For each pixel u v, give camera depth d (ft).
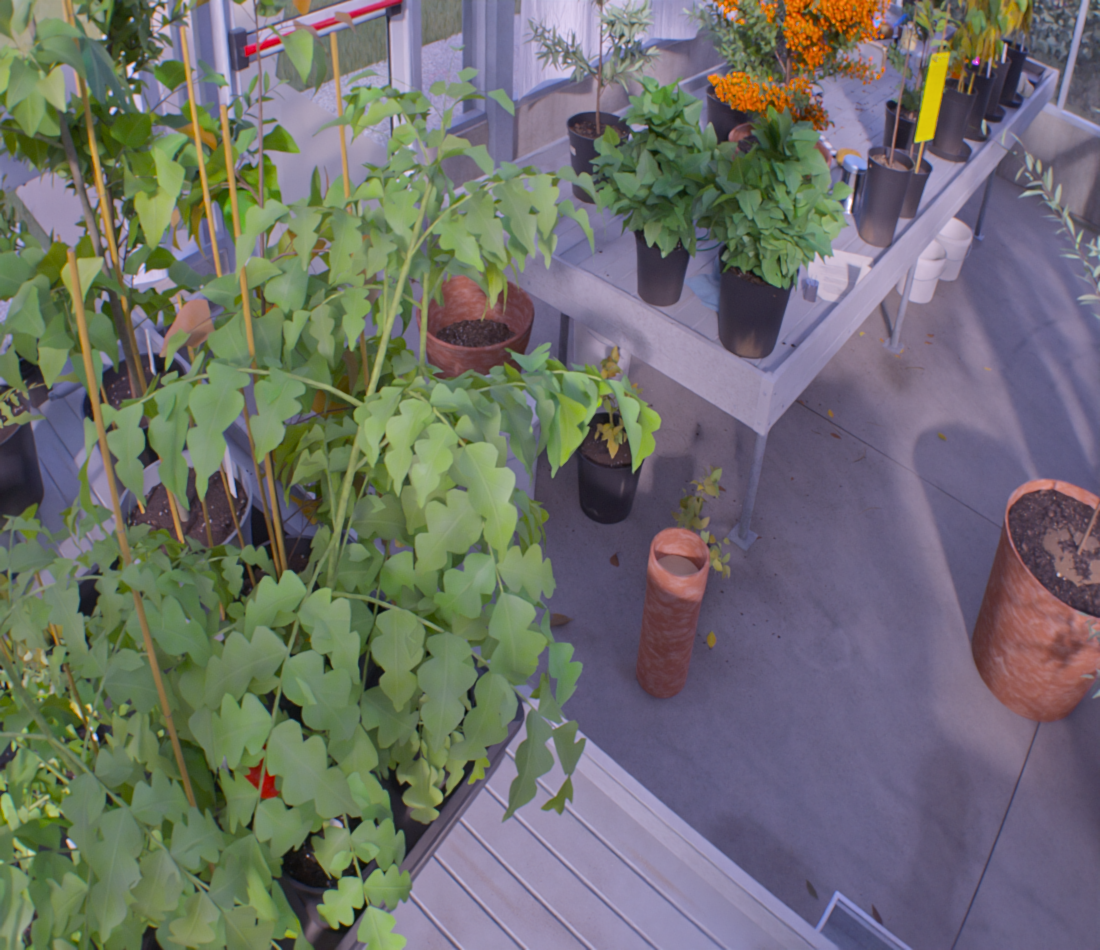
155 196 3.586
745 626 8.509
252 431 2.434
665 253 7.089
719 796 7.211
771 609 8.670
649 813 4.163
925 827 6.993
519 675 2.959
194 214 3.337
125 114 3.529
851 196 8.969
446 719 2.774
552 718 2.970
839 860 6.797
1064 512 7.803
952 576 9.054
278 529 3.002
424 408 2.299
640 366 11.402
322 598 2.609
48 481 5.695
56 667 2.609
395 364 3.533
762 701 7.900
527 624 2.884
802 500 9.792
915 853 6.824
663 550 7.525
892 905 6.506
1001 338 12.477
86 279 3.171
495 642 3.365
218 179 3.332
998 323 12.774
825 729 7.697
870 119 11.190
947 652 8.331
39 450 5.913
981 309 13.025
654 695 7.885
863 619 8.611
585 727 7.648
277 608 2.593
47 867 2.263
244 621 2.774
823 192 6.686
